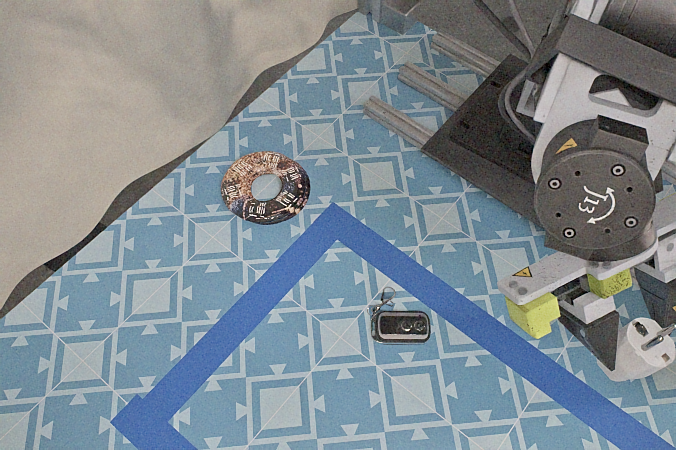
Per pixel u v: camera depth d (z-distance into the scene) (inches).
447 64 33.42
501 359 25.33
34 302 26.46
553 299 15.43
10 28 19.69
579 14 12.16
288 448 23.56
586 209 12.44
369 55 33.72
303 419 24.10
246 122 31.37
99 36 22.62
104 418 24.08
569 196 12.43
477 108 30.11
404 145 30.71
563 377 24.97
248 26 29.74
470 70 33.22
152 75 25.53
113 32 22.84
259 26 30.53
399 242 28.00
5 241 24.90
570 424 24.07
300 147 30.61
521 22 14.50
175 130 28.83
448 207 28.94
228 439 23.71
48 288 26.78
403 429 23.94
